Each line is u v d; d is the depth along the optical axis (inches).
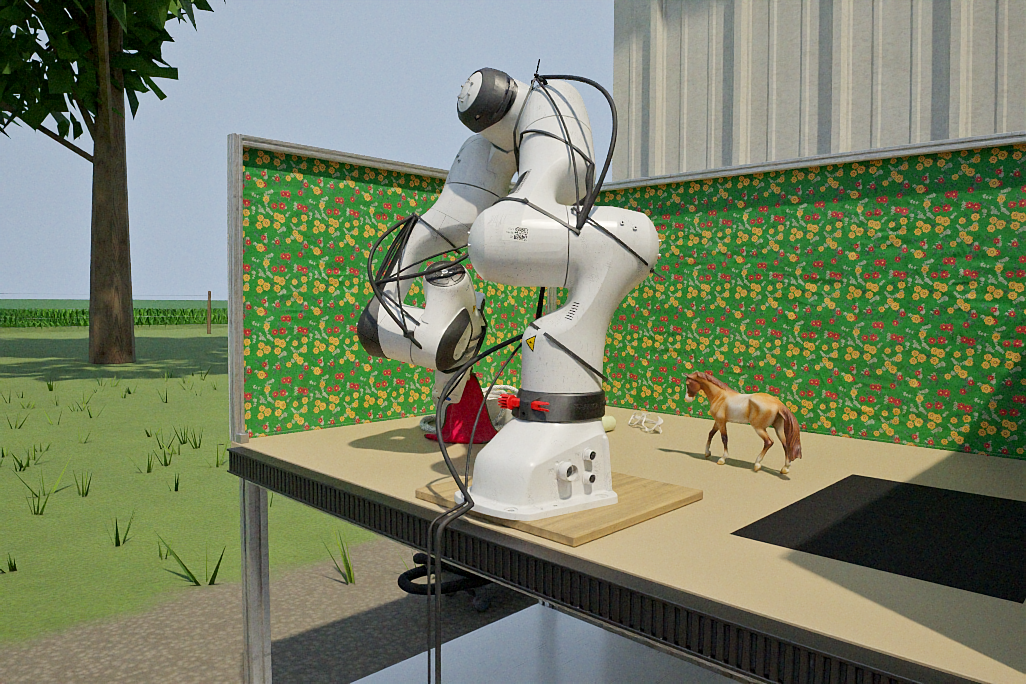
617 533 33.18
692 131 69.50
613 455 50.27
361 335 47.12
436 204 47.76
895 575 27.90
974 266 50.72
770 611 24.67
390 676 63.21
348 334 60.79
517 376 75.91
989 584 26.81
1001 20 51.53
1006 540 31.92
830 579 27.56
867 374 56.25
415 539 36.29
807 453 51.27
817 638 22.85
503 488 34.69
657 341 69.85
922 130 55.71
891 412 55.07
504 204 37.22
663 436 57.61
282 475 45.83
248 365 54.51
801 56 61.92
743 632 23.87
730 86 66.62
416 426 61.13
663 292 69.19
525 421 36.70
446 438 54.70
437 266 47.32
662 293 69.27
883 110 57.63
